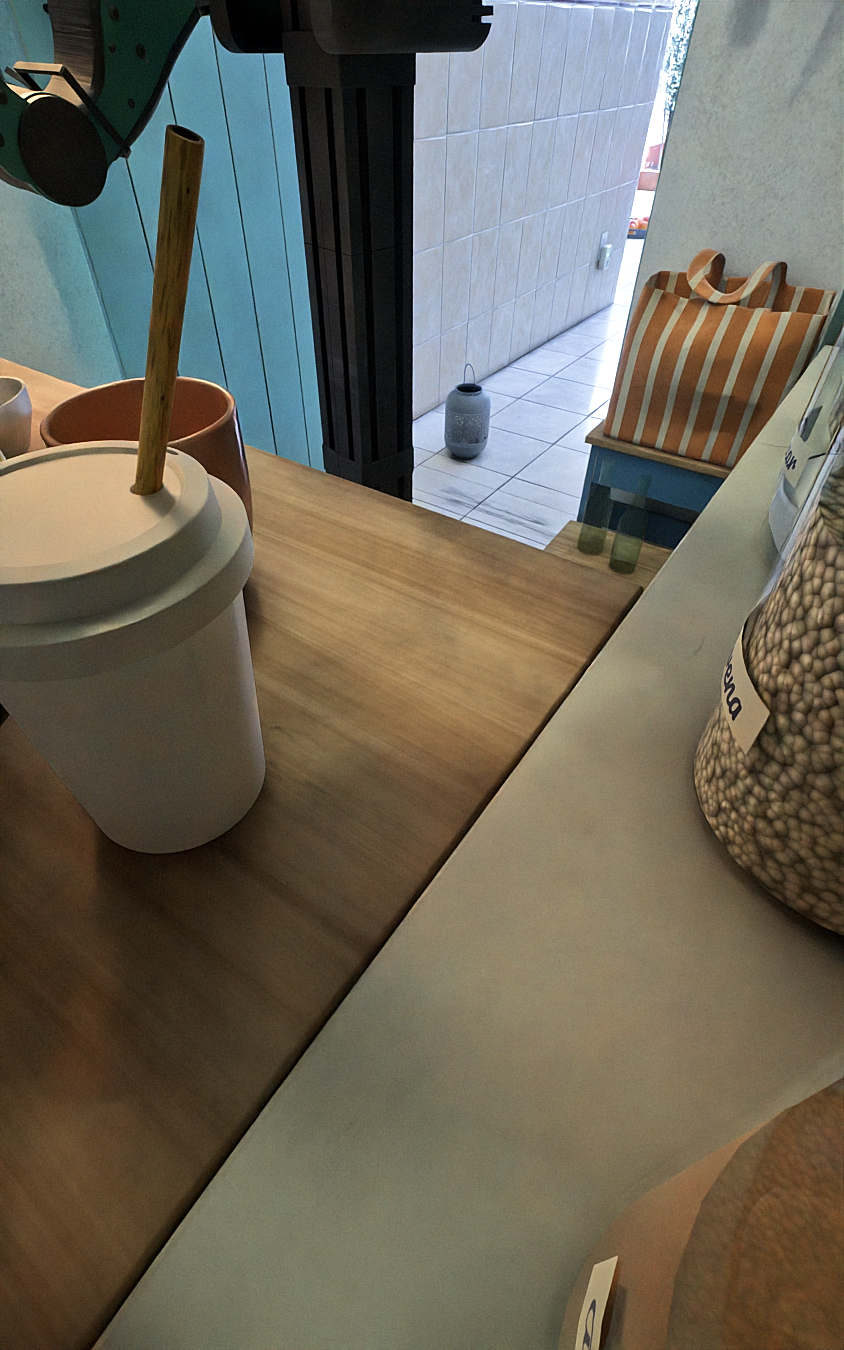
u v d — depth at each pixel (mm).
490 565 376
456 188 2213
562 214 2873
